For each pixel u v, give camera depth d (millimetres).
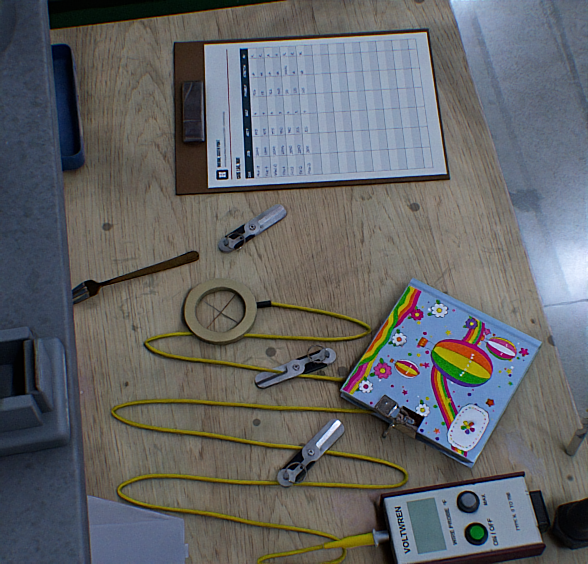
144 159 1298
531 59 2537
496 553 1038
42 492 617
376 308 1198
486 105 2475
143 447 1123
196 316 1196
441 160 1288
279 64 1361
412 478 1104
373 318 1192
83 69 1364
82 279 1220
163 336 1180
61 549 601
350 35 1382
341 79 1348
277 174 1281
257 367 1161
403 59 1362
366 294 1207
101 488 1102
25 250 694
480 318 1171
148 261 1230
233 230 1249
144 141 1310
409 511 1058
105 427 1134
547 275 2262
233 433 1129
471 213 1256
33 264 689
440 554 1039
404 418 1113
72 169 1285
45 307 674
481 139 1306
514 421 1132
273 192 1273
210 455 1118
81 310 1201
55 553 600
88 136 1315
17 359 632
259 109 1327
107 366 1168
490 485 1071
